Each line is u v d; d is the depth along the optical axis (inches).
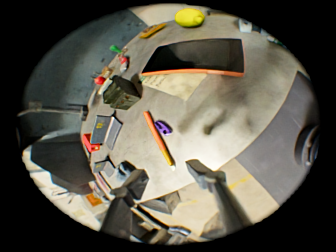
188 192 38.45
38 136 9.78
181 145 5.54
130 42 11.35
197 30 4.85
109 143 9.47
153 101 6.77
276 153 6.75
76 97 14.02
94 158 13.97
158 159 6.33
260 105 3.41
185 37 5.54
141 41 9.25
